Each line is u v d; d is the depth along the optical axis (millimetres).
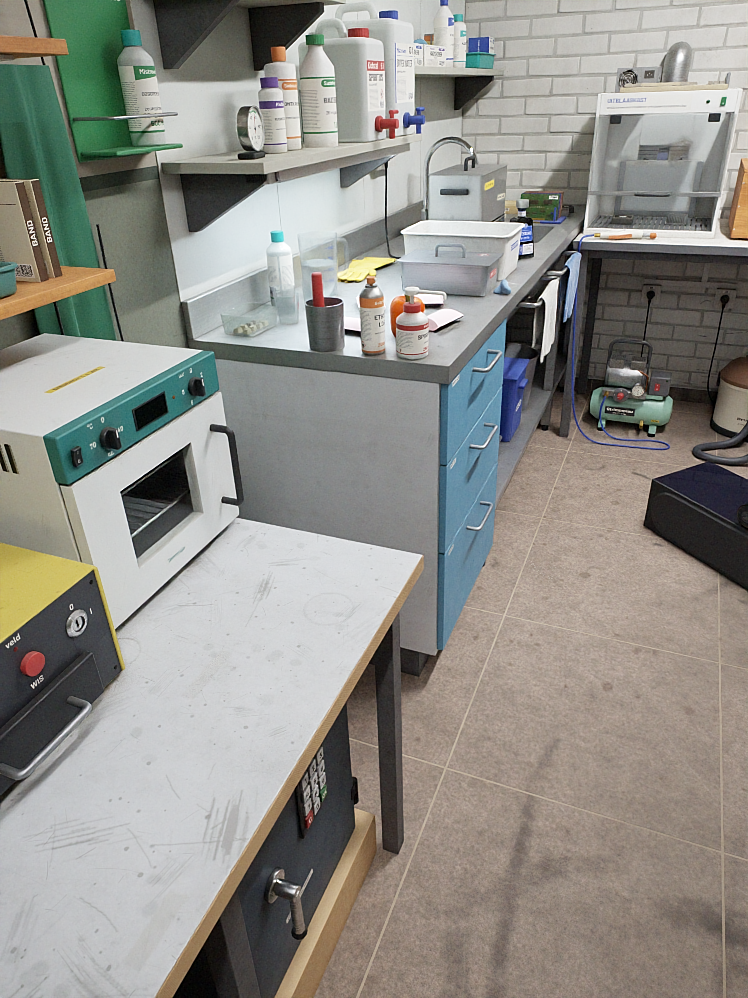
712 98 2526
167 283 1589
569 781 1635
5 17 1126
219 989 860
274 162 1453
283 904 1118
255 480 1816
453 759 1700
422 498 1645
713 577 2286
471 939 1339
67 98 1250
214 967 834
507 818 1558
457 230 2252
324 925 1253
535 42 3078
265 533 1205
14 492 897
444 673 1951
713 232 2720
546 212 2928
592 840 1506
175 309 1630
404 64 1987
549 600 2212
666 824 1533
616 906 1384
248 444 1768
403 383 1522
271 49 1603
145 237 1500
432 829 1541
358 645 953
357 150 1798
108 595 945
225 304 1773
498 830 1533
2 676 734
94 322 1358
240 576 1099
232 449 1102
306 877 1195
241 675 911
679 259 2713
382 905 1401
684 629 2074
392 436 1596
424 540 1700
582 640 2048
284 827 1071
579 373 3692
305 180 2075
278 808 759
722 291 3225
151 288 1543
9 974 607
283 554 1148
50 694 783
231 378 1691
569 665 1961
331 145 1756
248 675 911
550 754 1703
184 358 1056
